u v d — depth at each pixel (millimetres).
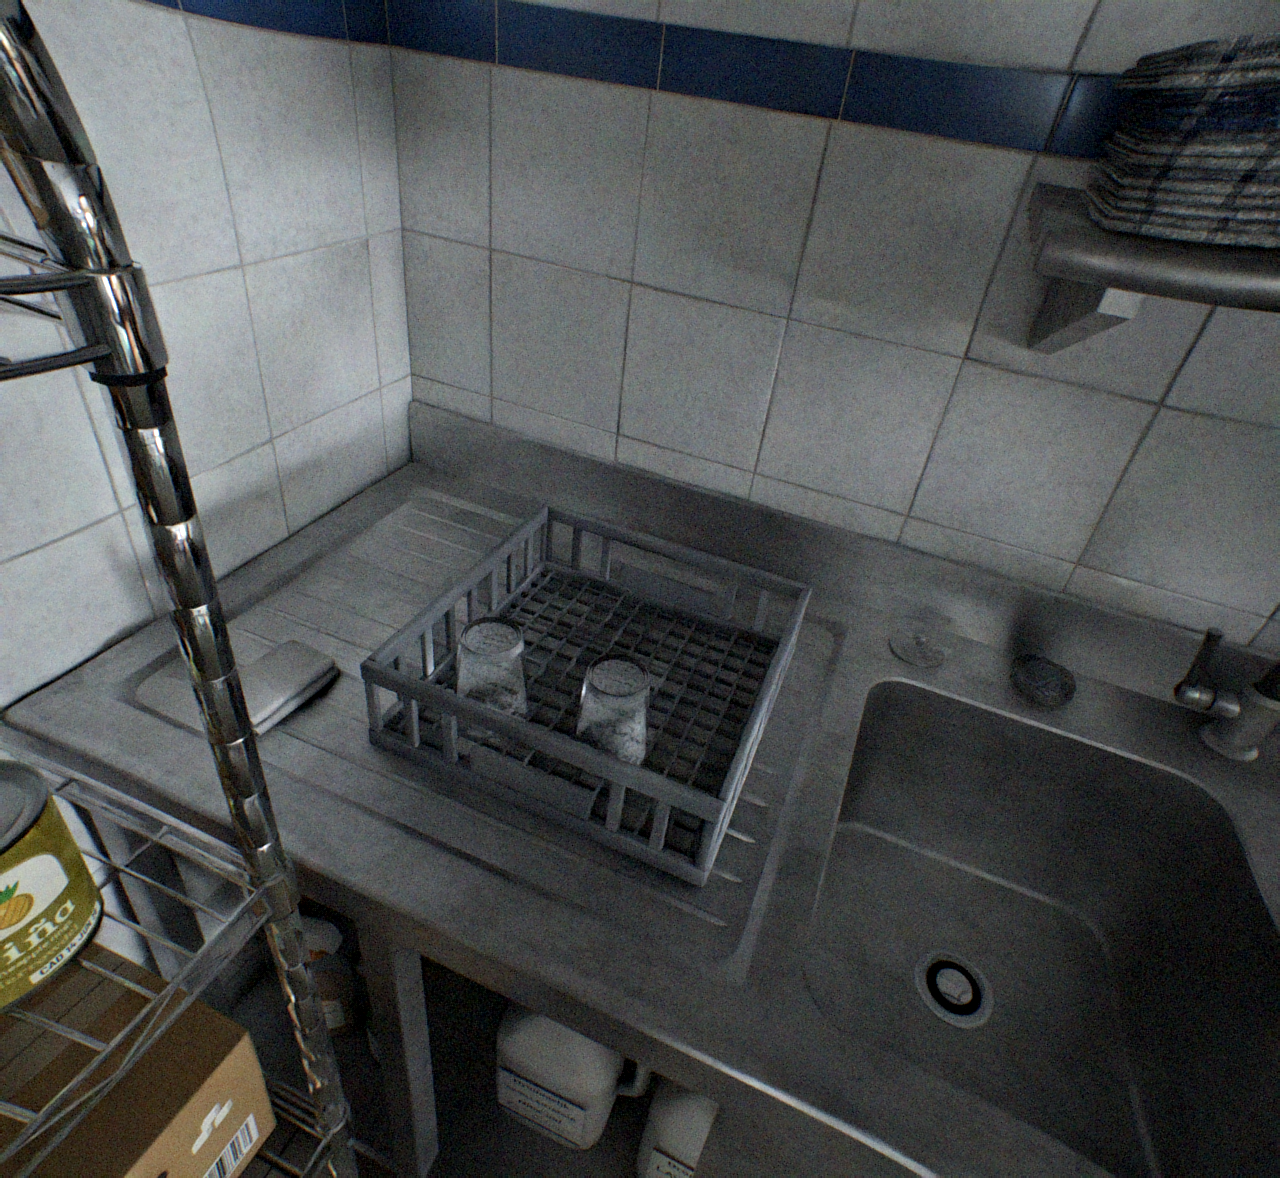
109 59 666
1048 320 709
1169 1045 792
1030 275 792
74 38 646
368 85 908
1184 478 832
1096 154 725
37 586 724
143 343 320
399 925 626
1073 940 948
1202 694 871
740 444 1006
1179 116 489
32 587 721
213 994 1060
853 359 899
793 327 907
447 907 620
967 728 921
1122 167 526
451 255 1028
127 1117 611
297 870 647
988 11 706
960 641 997
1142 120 475
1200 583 879
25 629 727
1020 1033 847
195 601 394
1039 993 887
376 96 924
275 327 888
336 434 1040
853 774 998
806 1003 592
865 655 949
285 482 979
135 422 336
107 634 806
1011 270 796
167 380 781
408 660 851
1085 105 712
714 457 1030
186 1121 625
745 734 675
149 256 726
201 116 736
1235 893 766
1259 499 816
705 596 936
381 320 1055
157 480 353
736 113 819
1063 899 983
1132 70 564
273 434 936
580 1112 1007
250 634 856
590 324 1002
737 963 613
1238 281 446
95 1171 591
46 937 455
